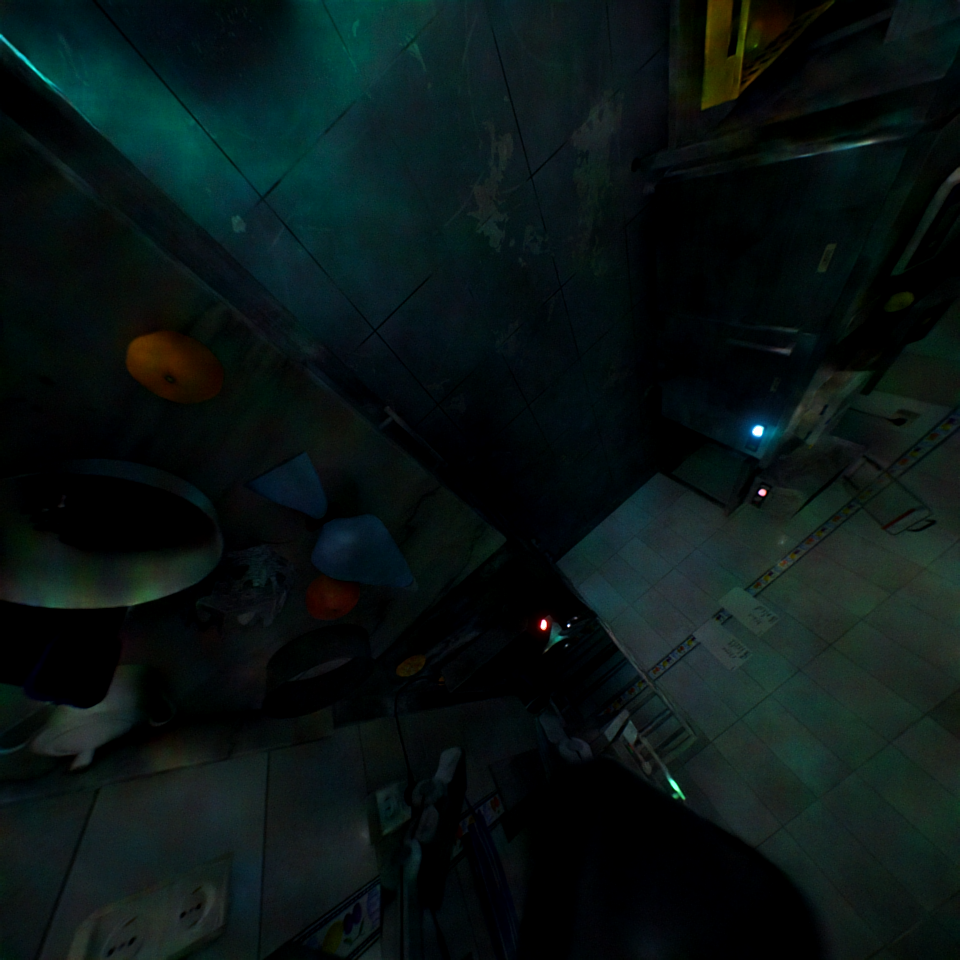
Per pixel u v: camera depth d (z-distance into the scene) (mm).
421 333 1155
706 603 2226
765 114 986
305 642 556
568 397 1776
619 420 2190
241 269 694
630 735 1247
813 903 1455
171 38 595
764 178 891
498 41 811
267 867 510
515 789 1048
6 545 255
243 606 437
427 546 597
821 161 786
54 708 371
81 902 370
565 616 1437
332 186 817
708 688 2001
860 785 1546
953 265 1121
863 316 1043
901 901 1353
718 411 1728
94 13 547
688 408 1910
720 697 1952
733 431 1750
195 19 595
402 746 826
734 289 1171
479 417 1535
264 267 843
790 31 926
